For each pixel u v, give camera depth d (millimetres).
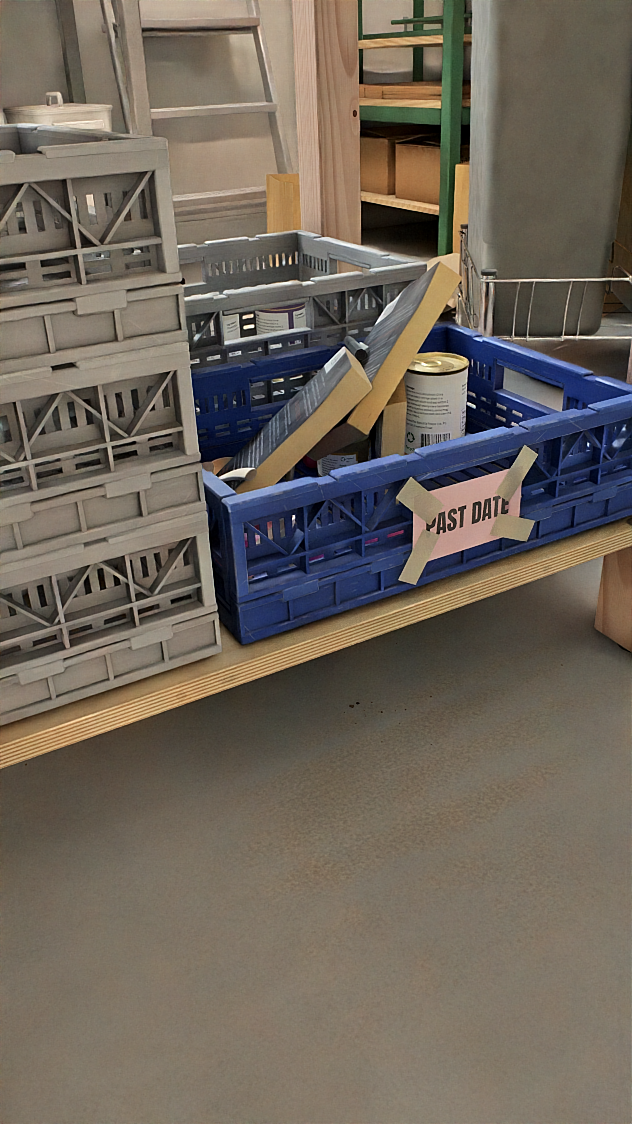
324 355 921
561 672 893
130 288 511
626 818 720
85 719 601
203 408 879
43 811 748
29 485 538
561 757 785
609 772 766
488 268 1489
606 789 749
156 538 583
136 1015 583
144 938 636
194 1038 568
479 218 1540
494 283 1460
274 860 695
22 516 532
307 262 1228
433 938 628
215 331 921
